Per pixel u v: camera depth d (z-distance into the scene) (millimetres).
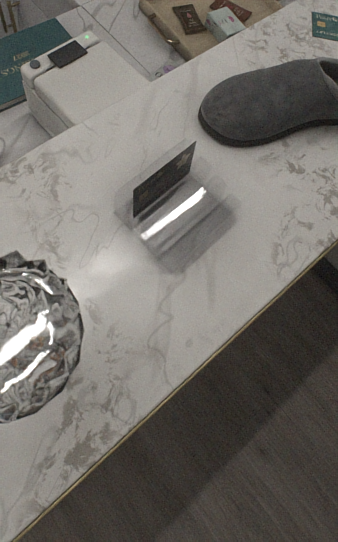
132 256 380
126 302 361
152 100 466
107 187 411
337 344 1451
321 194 427
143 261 379
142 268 376
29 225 386
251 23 826
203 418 1312
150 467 1241
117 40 785
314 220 413
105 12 817
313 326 1473
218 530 1185
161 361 341
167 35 785
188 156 382
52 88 558
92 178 414
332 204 423
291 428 1319
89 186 410
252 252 392
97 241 384
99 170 419
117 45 779
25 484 296
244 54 511
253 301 370
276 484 1247
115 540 1157
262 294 374
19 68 710
